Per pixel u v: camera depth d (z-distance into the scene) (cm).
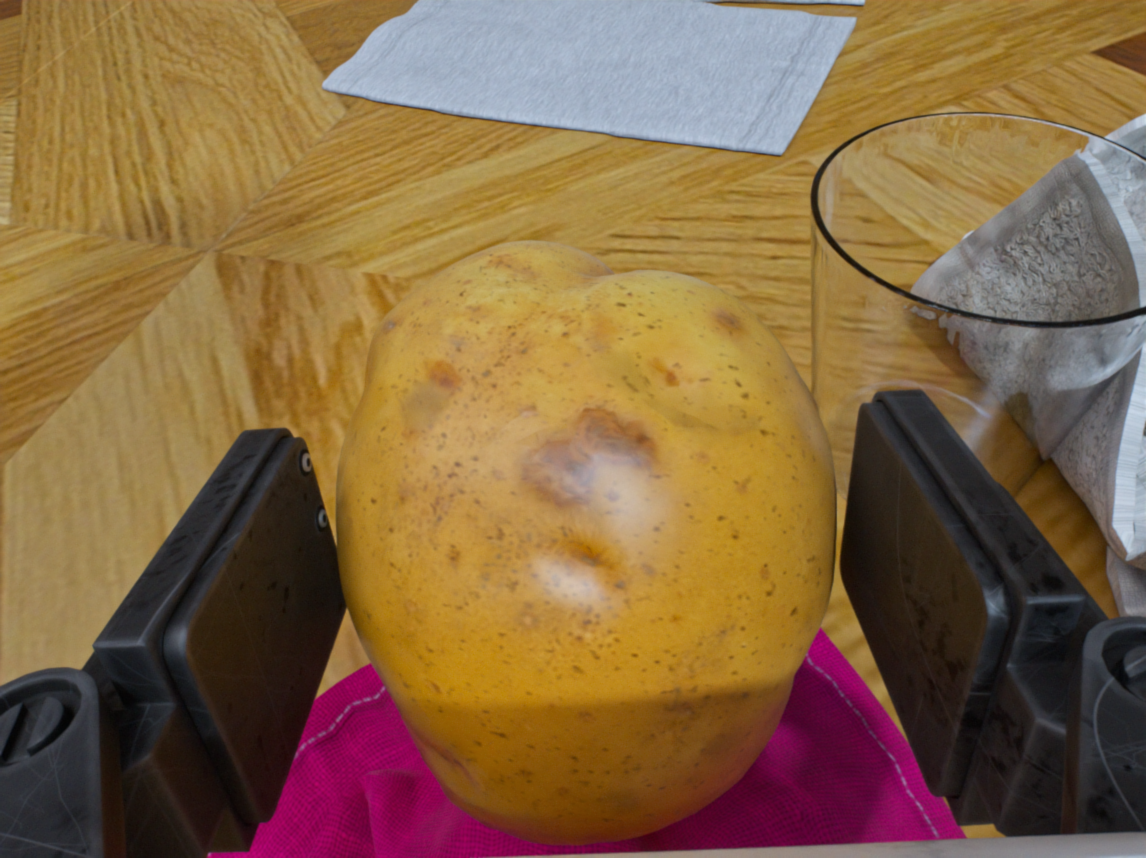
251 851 17.7
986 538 7.2
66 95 47.6
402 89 42.0
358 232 34.1
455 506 8.7
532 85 40.8
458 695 8.8
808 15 43.1
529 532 8.5
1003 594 6.8
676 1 46.2
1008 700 6.9
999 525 7.3
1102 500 17.8
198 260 34.0
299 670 9.6
